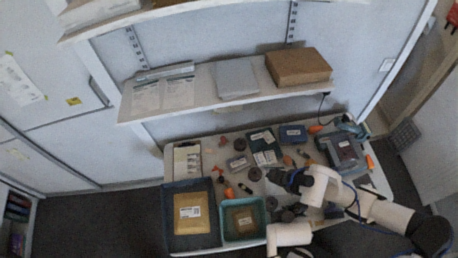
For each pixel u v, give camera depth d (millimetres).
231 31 640
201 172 1001
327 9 591
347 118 806
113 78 711
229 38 664
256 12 589
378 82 973
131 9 345
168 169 1026
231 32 644
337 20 631
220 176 911
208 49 690
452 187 1023
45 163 1179
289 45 705
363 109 1201
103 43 577
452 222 1054
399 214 457
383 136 1814
